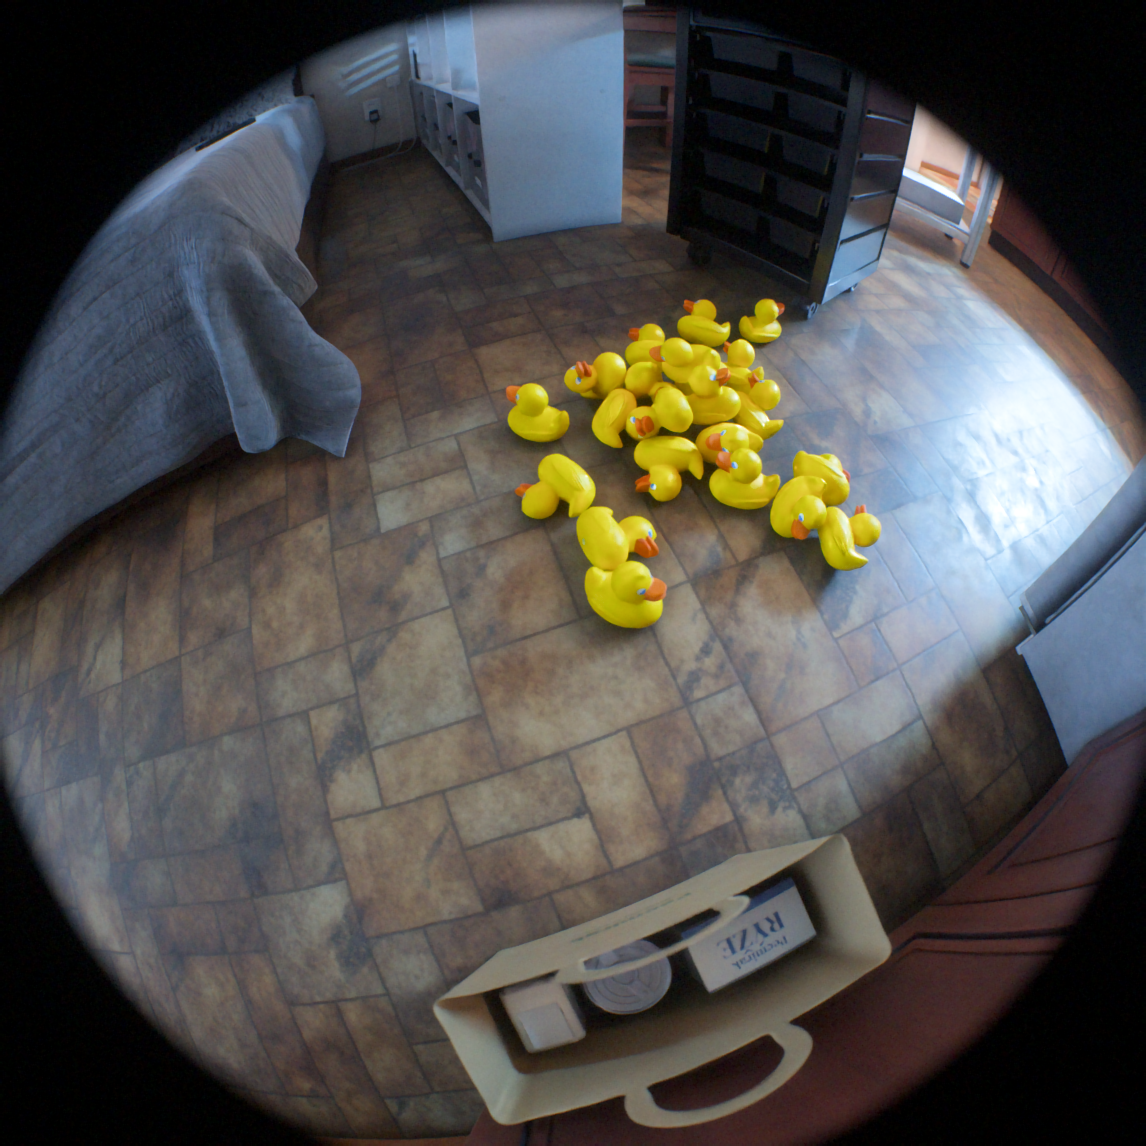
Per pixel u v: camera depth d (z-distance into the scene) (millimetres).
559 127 885
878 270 1127
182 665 630
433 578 685
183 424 650
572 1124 241
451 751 583
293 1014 420
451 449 787
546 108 828
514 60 687
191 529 743
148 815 524
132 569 712
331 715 601
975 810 512
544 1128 242
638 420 683
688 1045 272
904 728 574
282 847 523
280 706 606
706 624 648
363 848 529
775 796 548
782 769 562
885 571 677
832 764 561
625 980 377
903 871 490
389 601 671
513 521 722
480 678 622
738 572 680
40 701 590
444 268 1073
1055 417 880
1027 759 533
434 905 501
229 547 721
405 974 461
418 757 579
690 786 559
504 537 711
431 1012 439
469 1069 236
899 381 878
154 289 461
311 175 1049
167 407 612
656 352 726
